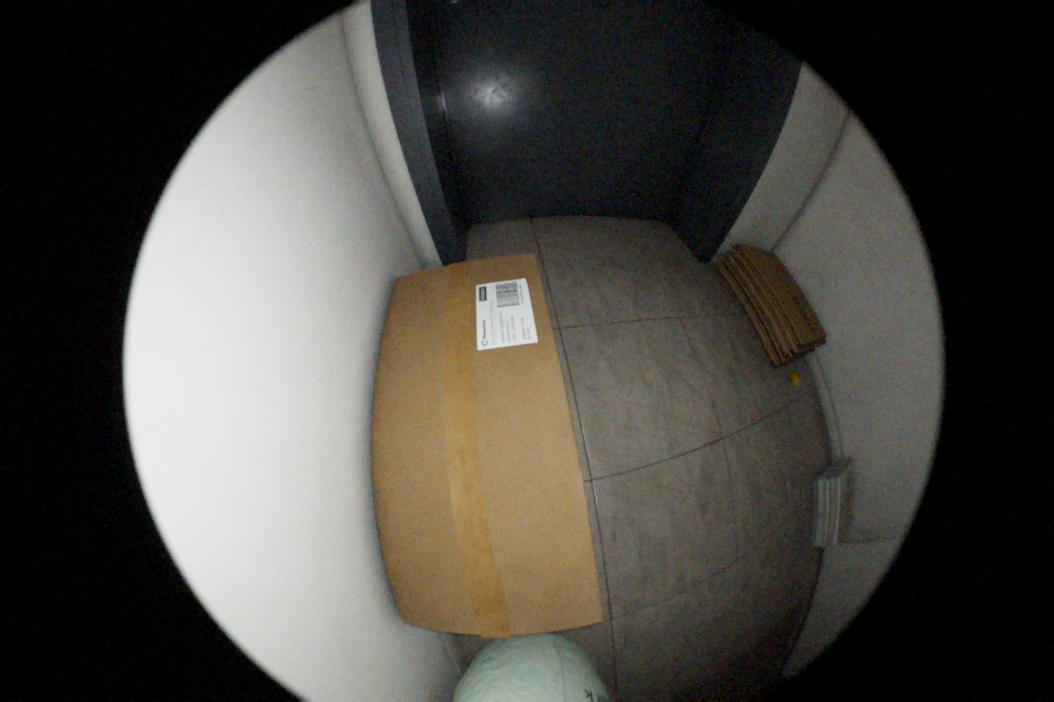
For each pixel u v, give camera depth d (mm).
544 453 316
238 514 57
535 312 413
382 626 146
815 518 301
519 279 449
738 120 252
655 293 699
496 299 426
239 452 86
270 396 144
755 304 603
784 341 500
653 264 762
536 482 299
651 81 288
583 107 428
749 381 565
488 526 272
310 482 174
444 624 190
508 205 794
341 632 78
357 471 274
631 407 544
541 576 239
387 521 263
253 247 102
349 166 234
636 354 605
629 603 333
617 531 423
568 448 318
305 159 128
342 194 243
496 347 384
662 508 438
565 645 232
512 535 267
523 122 479
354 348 324
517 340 389
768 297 533
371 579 195
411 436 322
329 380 254
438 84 278
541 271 729
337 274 273
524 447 319
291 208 143
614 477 477
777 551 308
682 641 234
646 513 436
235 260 81
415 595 211
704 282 738
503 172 655
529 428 331
